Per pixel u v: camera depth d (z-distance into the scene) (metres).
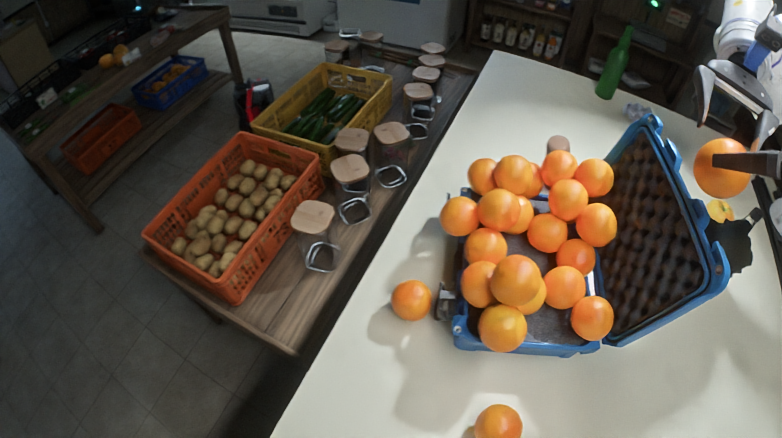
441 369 0.600
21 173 2.165
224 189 1.182
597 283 0.606
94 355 1.332
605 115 1.100
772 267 0.701
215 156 1.143
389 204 1.213
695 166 0.355
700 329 0.615
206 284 0.941
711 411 0.499
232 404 1.273
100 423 1.137
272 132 1.220
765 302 0.637
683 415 0.505
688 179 0.915
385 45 3.164
